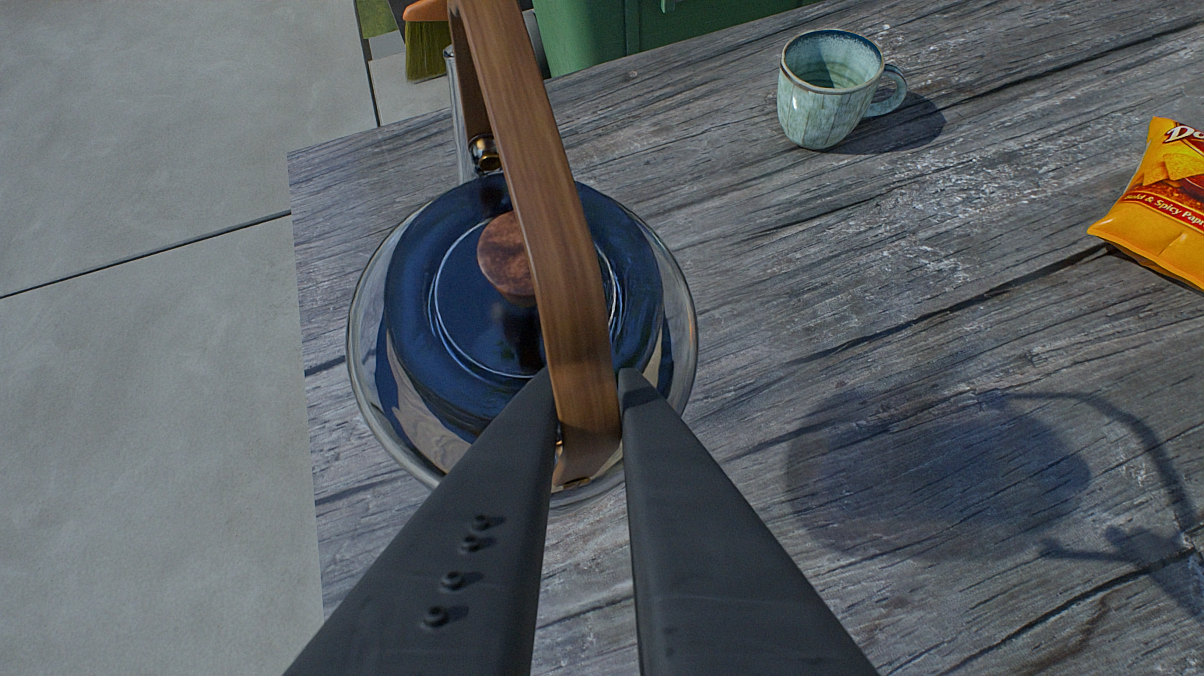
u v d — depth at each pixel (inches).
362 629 2.84
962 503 18.29
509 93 5.25
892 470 18.94
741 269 22.98
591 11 42.84
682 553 3.42
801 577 3.27
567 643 17.44
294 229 25.97
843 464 19.16
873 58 23.47
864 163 24.89
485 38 5.42
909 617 16.98
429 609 2.90
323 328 23.40
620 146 26.58
